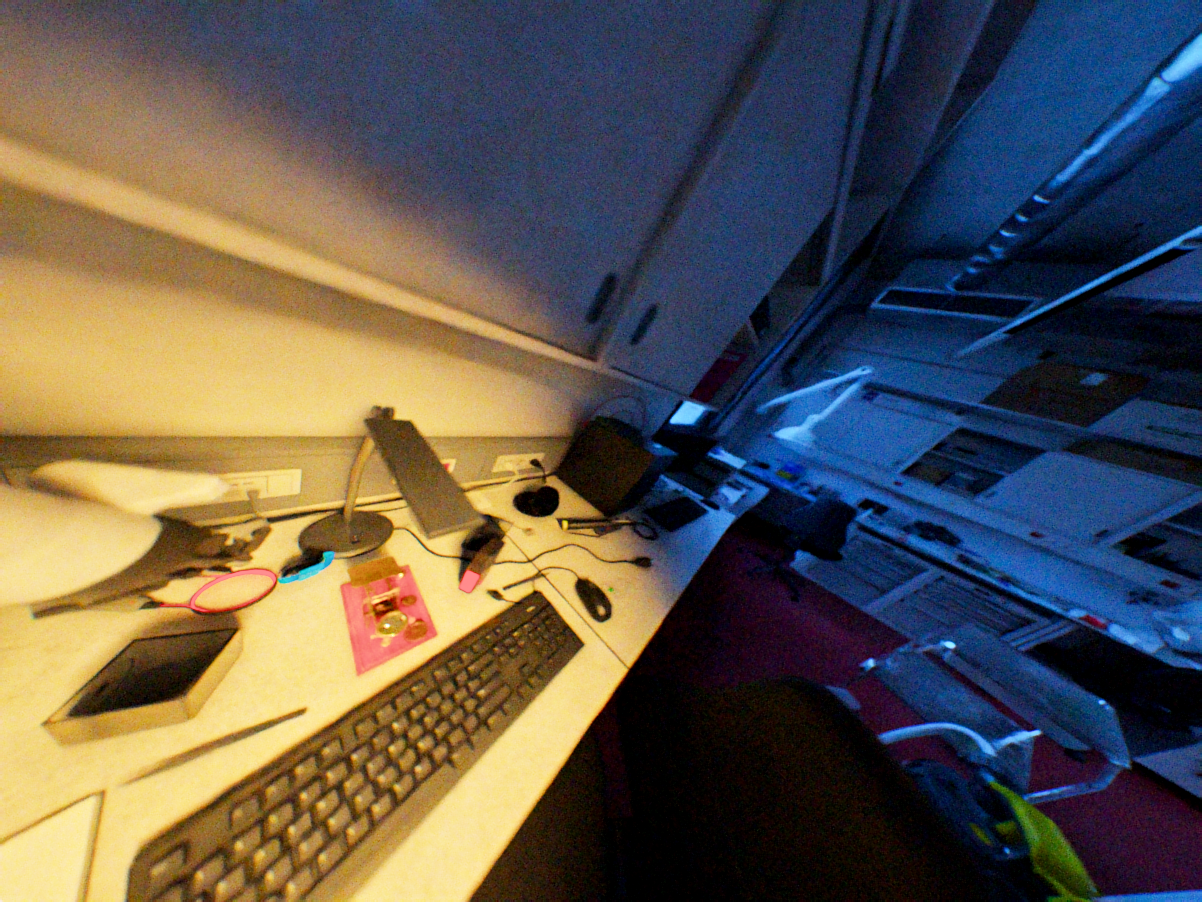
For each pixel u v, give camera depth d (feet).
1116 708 6.024
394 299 0.778
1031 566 7.445
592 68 0.786
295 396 1.574
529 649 1.489
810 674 5.025
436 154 0.703
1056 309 5.031
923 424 8.187
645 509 3.747
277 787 0.840
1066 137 4.423
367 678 1.193
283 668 1.135
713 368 3.950
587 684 1.464
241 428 1.514
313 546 1.609
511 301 1.081
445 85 0.642
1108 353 6.010
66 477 0.603
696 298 1.802
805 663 5.233
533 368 2.579
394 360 1.780
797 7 0.970
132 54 0.431
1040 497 6.972
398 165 0.675
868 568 7.731
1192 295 4.258
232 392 1.399
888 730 4.483
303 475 1.685
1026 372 7.199
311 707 1.061
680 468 4.962
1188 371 6.338
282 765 0.887
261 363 1.398
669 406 5.519
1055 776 4.738
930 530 7.799
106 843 0.720
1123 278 4.031
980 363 8.118
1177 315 5.323
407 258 0.798
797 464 10.282
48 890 0.643
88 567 0.529
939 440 7.951
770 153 1.373
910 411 8.326
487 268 0.950
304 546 1.598
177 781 0.832
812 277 3.275
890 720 4.676
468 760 1.048
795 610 6.731
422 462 1.086
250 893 0.697
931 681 4.474
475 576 1.629
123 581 0.602
